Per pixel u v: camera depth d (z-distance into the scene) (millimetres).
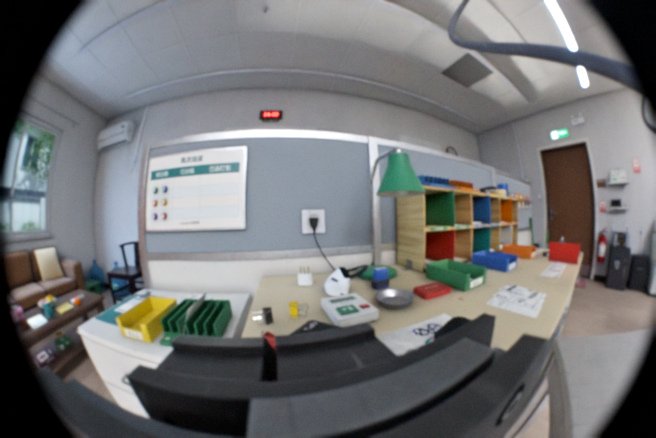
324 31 1260
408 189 432
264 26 1090
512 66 1114
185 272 572
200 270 590
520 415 104
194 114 1863
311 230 691
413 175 455
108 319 226
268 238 659
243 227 621
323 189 709
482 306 318
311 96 2297
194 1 519
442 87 2015
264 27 1103
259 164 642
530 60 855
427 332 274
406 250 720
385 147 777
